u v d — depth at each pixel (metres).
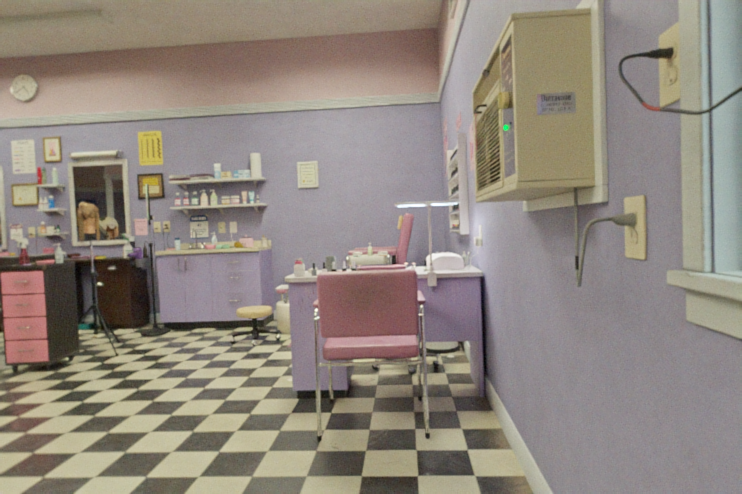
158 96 5.806
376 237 5.686
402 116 5.612
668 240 0.873
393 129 5.625
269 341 4.636
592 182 1.158
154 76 5.801
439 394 2.993
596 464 1.254
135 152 5.853
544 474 1.753
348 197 5.691
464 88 3.478
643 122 0.946
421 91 5.586
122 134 5.856
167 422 2.719
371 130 5.643
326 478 2.036
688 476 0.838
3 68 5.930
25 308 3.836
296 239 5.754
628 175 1.017
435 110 5.583
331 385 2.893
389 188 5.654
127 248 5.525
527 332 1.922
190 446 2.398
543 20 1.152
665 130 0.869
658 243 0.907
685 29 0.771
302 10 4.977
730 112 0.734
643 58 0.937
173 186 5.835
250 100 5.730
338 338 2.581
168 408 2.940
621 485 1.109
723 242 0.741
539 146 1.163
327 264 3.049
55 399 3.192
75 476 2.141
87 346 4.739
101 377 3.657
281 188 5.743
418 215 5.642
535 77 1.158
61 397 3.228
